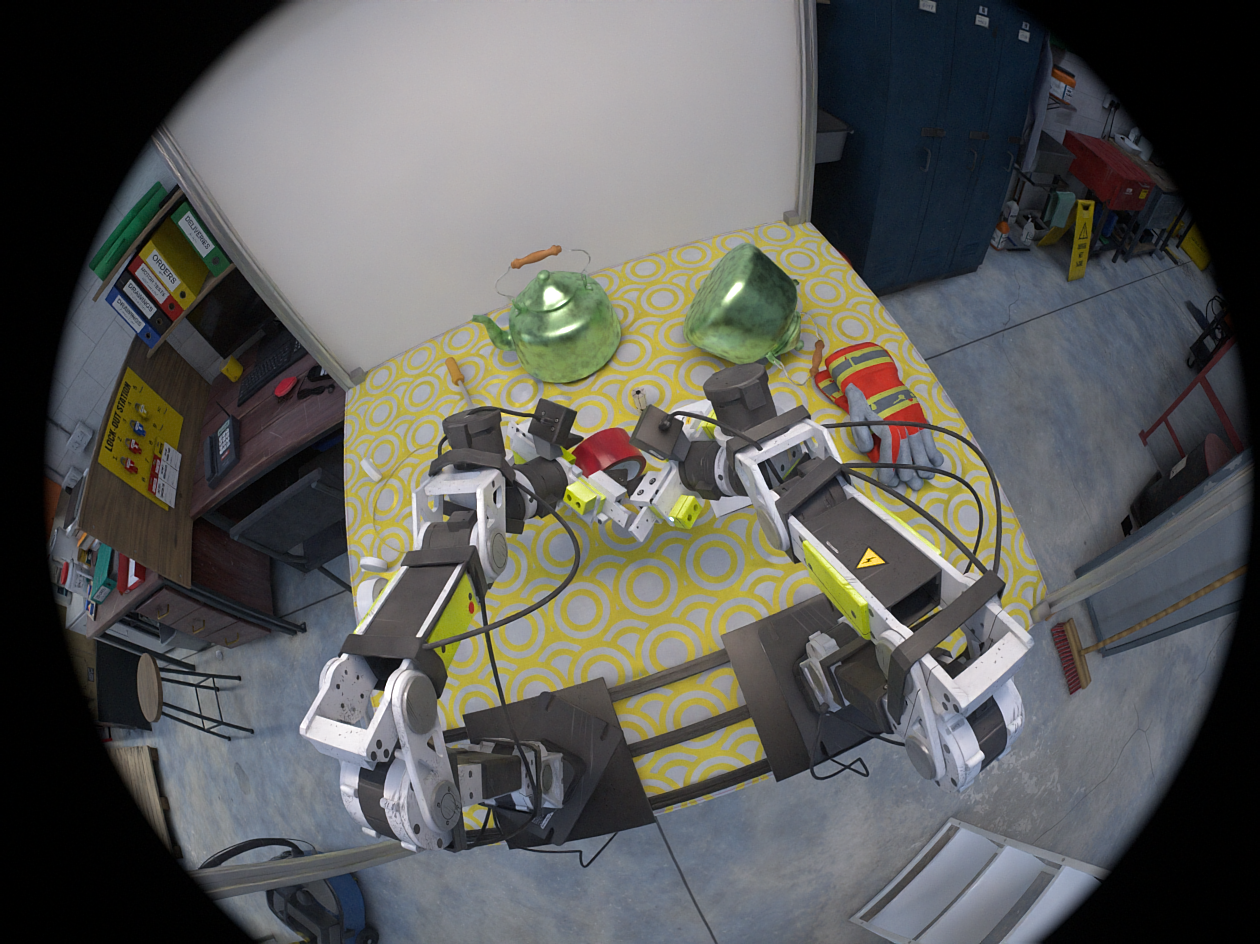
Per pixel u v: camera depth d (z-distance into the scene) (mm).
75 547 1074
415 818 248
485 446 482
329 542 1323
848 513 378
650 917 1148
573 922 1154
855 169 1479
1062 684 1226
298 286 739
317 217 639
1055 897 414
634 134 751
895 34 803
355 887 1122
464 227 812
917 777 1236
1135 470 1476
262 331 1466
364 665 315
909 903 932
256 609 1462
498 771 381
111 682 1314
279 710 1576
